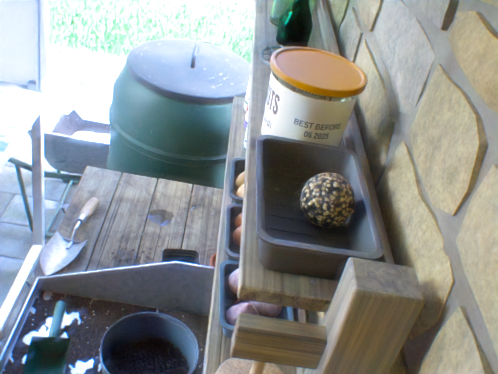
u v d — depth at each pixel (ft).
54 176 8.492
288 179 2.313
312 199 2.001
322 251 1.781
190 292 4.370
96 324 4.223
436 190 1.792
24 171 10.196
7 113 6.138
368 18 3.078
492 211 1.431
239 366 2.744
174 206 5.533
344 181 2.025
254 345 1.780
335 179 2.012
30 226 8.878
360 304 1.619
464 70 1.722
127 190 5.590
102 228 5.088
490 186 1.485
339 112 2.338
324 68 2.417
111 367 3.776
